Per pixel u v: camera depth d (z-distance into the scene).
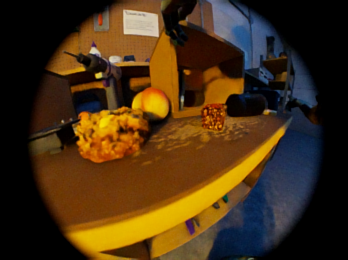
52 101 0.163
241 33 0.752
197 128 0.142
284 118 0.226
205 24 0.549
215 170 0.057
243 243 0.379
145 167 0.063
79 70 0.263
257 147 0.079
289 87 0.973
